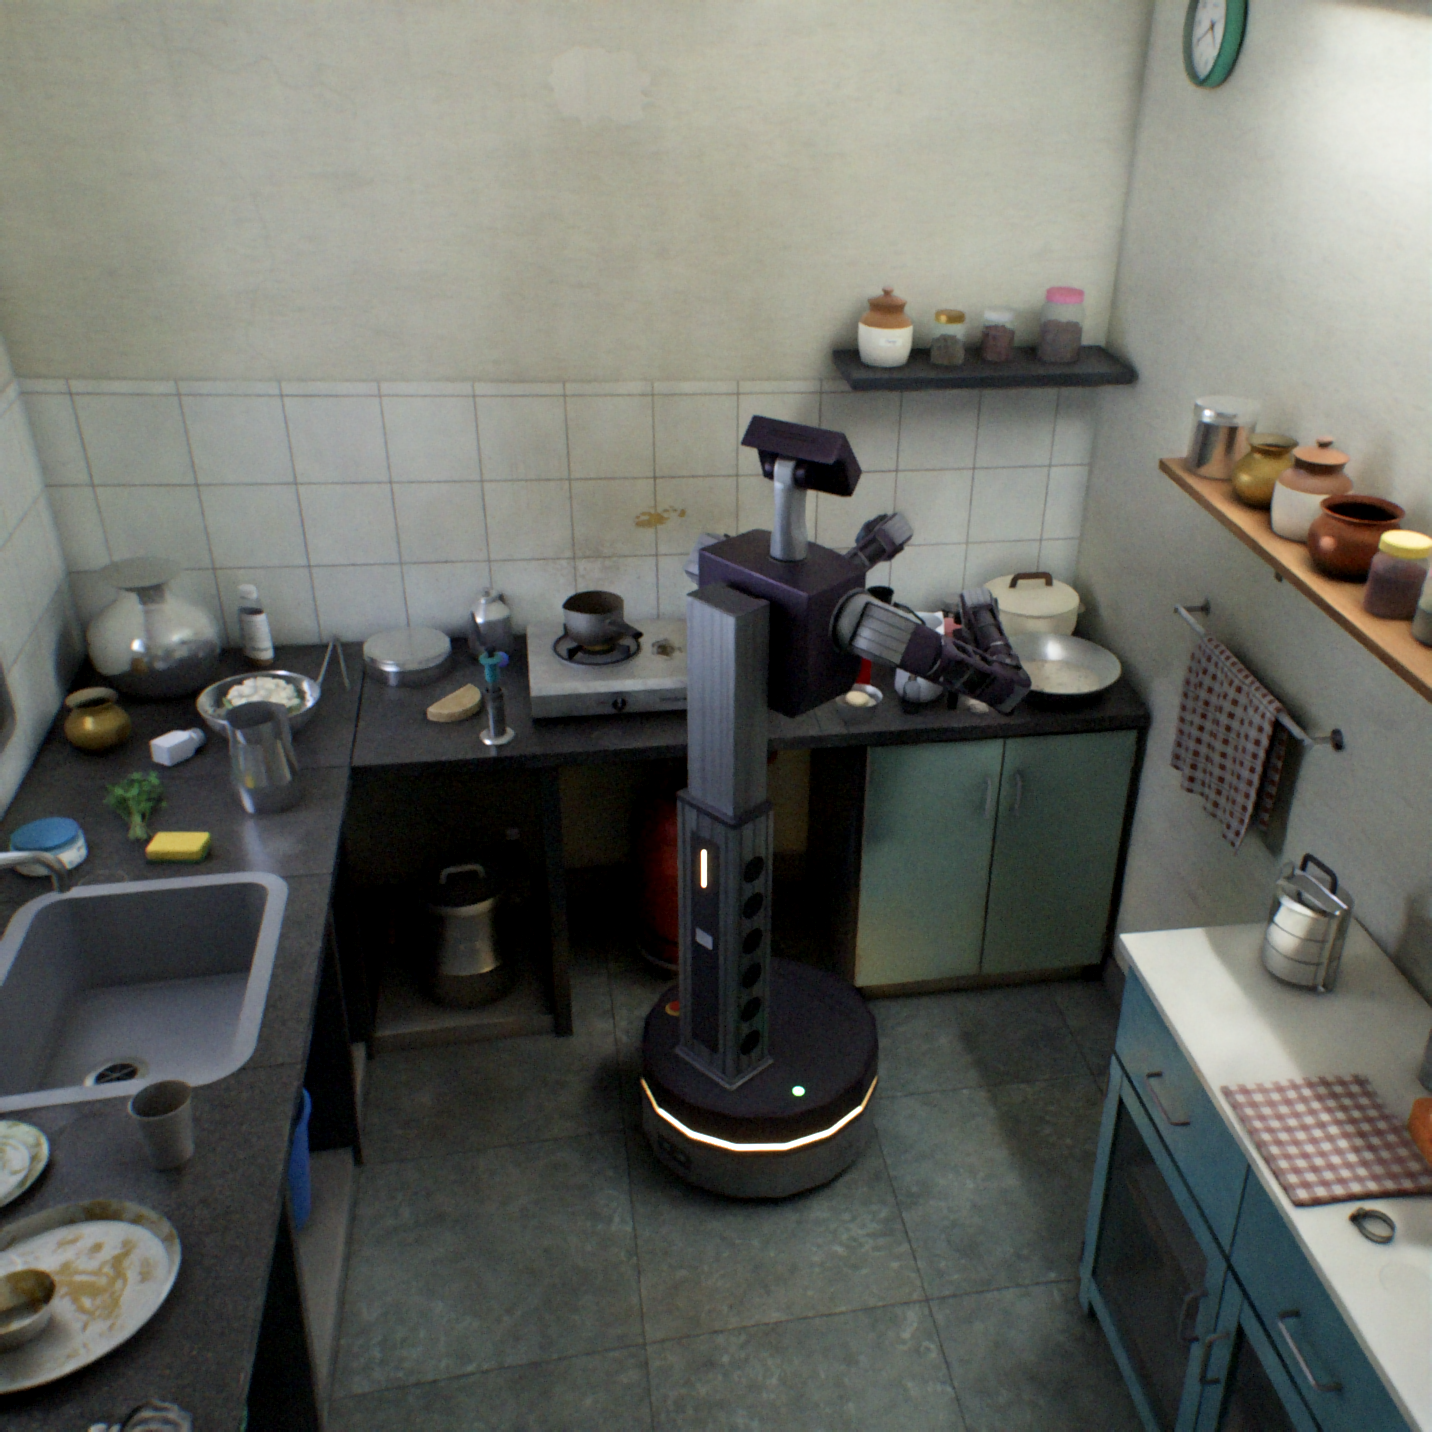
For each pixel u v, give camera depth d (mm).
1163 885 3520
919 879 3614
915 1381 2873
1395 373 2486
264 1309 2474
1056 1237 3185
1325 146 2665
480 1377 2846
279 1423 2604
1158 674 3465
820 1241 3143
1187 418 3239
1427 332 2399
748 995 3072
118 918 2746
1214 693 3028
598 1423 2774
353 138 3111
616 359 3430
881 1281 3064
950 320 3387
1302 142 2738
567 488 3549
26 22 2923
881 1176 3303
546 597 3673
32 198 3058
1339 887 2493
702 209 3312
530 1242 3113
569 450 3505
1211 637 3044
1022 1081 3585
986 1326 2986
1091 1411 2842
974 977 3857
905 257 3456
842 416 3603
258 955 2584
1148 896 3612
